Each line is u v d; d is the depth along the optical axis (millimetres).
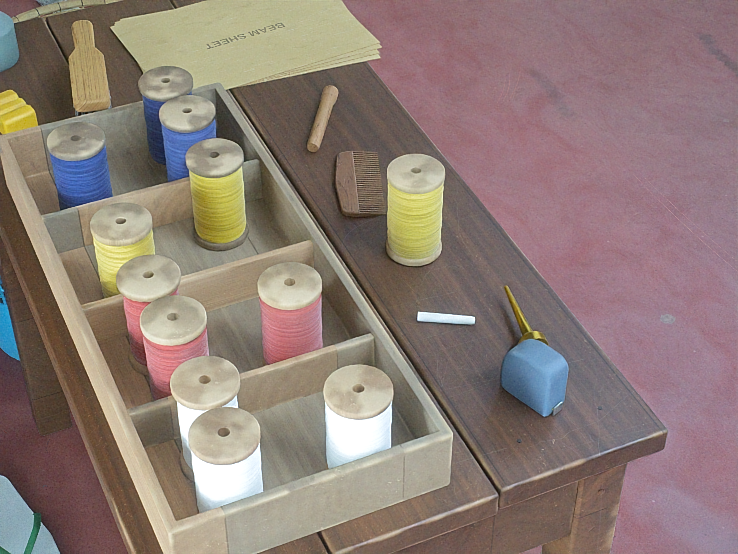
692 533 2182
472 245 1581
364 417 1231
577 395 1410
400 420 1370
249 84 1815
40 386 2252
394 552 1351
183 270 1532
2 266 2076
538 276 1542
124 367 1422
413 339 1468
